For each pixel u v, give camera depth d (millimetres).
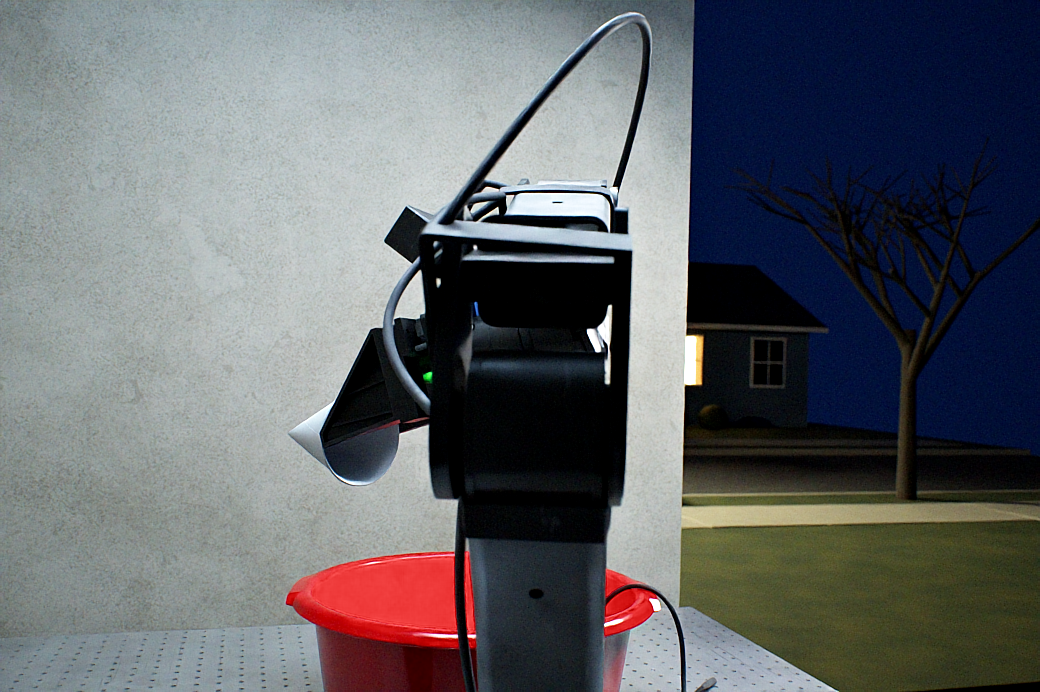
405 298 1550
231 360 1477
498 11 1595
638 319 1659
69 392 1415
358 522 1528
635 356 1657
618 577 1153
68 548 1414
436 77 1566
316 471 1511
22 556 1397
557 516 394
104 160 1430
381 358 667
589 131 1637
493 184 717
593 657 450
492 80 1591
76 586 1417
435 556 1254
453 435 399
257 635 1354
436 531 1562
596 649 448
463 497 400
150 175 1447
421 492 1556
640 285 1661
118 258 1434
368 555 1532
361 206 1532
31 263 1403
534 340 663
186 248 1460
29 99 1403
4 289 1393
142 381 1443
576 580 419
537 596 430
